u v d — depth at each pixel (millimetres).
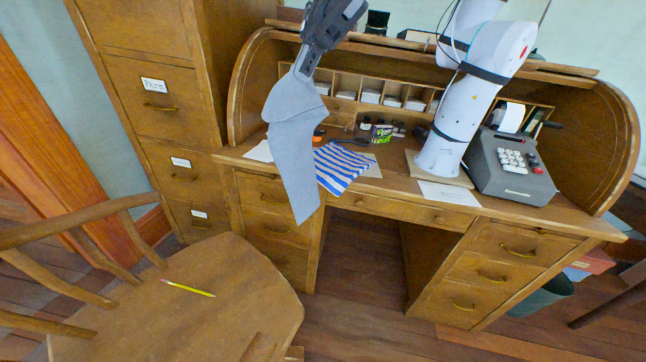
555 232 595
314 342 865
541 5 890
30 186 701
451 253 706
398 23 1001
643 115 1045
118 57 629
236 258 657
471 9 500
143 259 1062
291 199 363
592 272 1221
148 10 545
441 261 755
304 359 814
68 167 719
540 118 804
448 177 664
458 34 533
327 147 733
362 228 1452
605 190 580
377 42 747
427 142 685
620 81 987
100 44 622
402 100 901
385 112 1055
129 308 508
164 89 661
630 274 1347
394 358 855
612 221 1394
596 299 1221
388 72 975
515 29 454
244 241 714
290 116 247
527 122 830
